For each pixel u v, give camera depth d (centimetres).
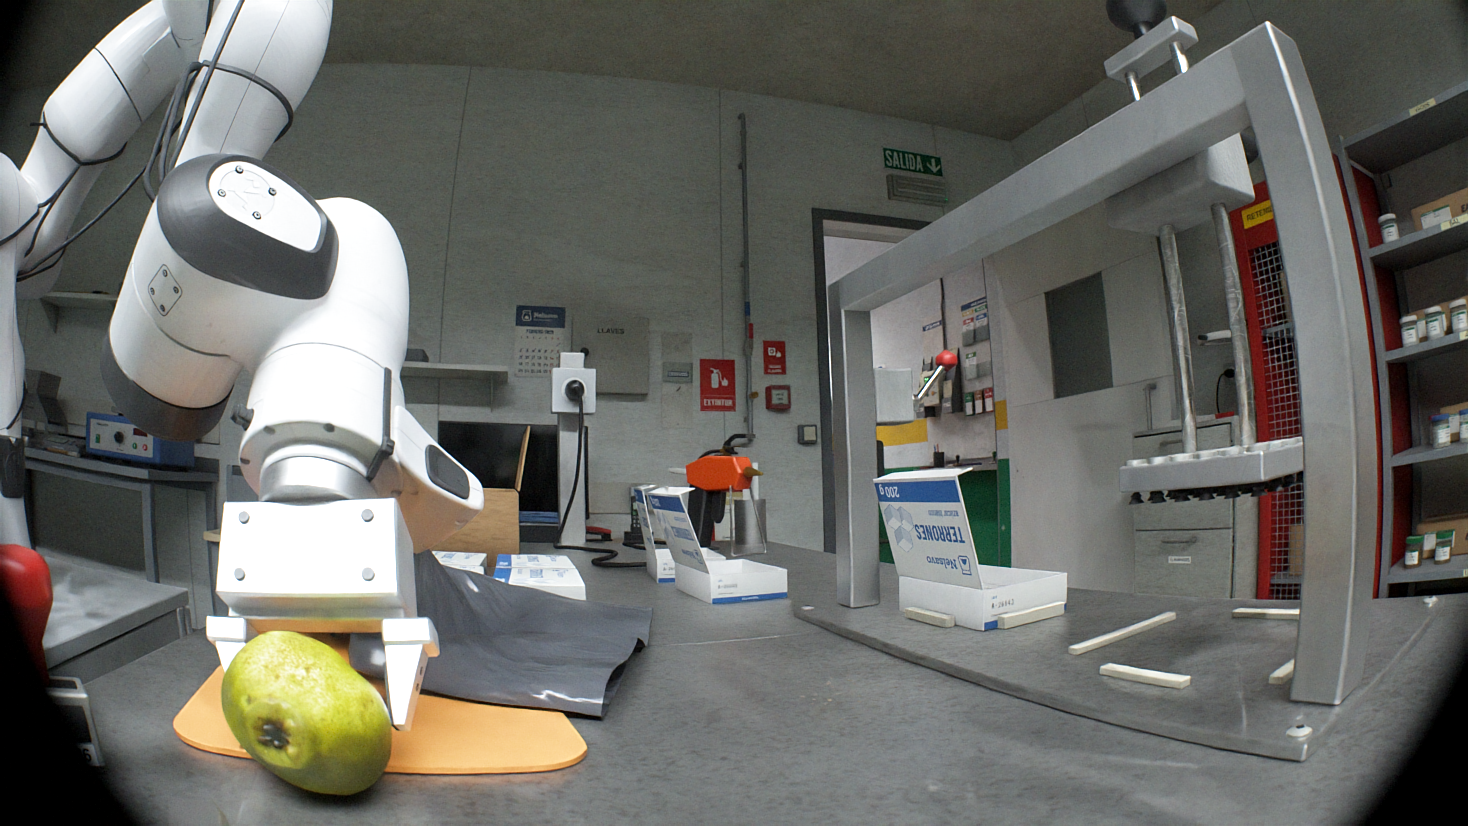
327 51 263.0
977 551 394.9
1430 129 131.2
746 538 133.5
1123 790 19.2
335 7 234.3
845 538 62.2
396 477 31.2
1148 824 16.1
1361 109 173.5
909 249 54.8
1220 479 30.0
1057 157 38.8
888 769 25.6
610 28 277.4
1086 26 268.2
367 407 29.9
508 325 279.6
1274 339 181.0
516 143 294.9
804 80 325.2
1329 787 13.1
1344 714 17.0
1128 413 271.2
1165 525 202.7
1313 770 14.8
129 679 22.1
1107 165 34.9
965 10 265.9
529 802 21.9
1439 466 139.9
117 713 17.7
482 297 278.2
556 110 303.6
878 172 350.0
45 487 186.6
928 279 55.9
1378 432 141.2
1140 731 24.4
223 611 160.5
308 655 19.9
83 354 207.7
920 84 327.2
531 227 290.3
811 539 301.7
